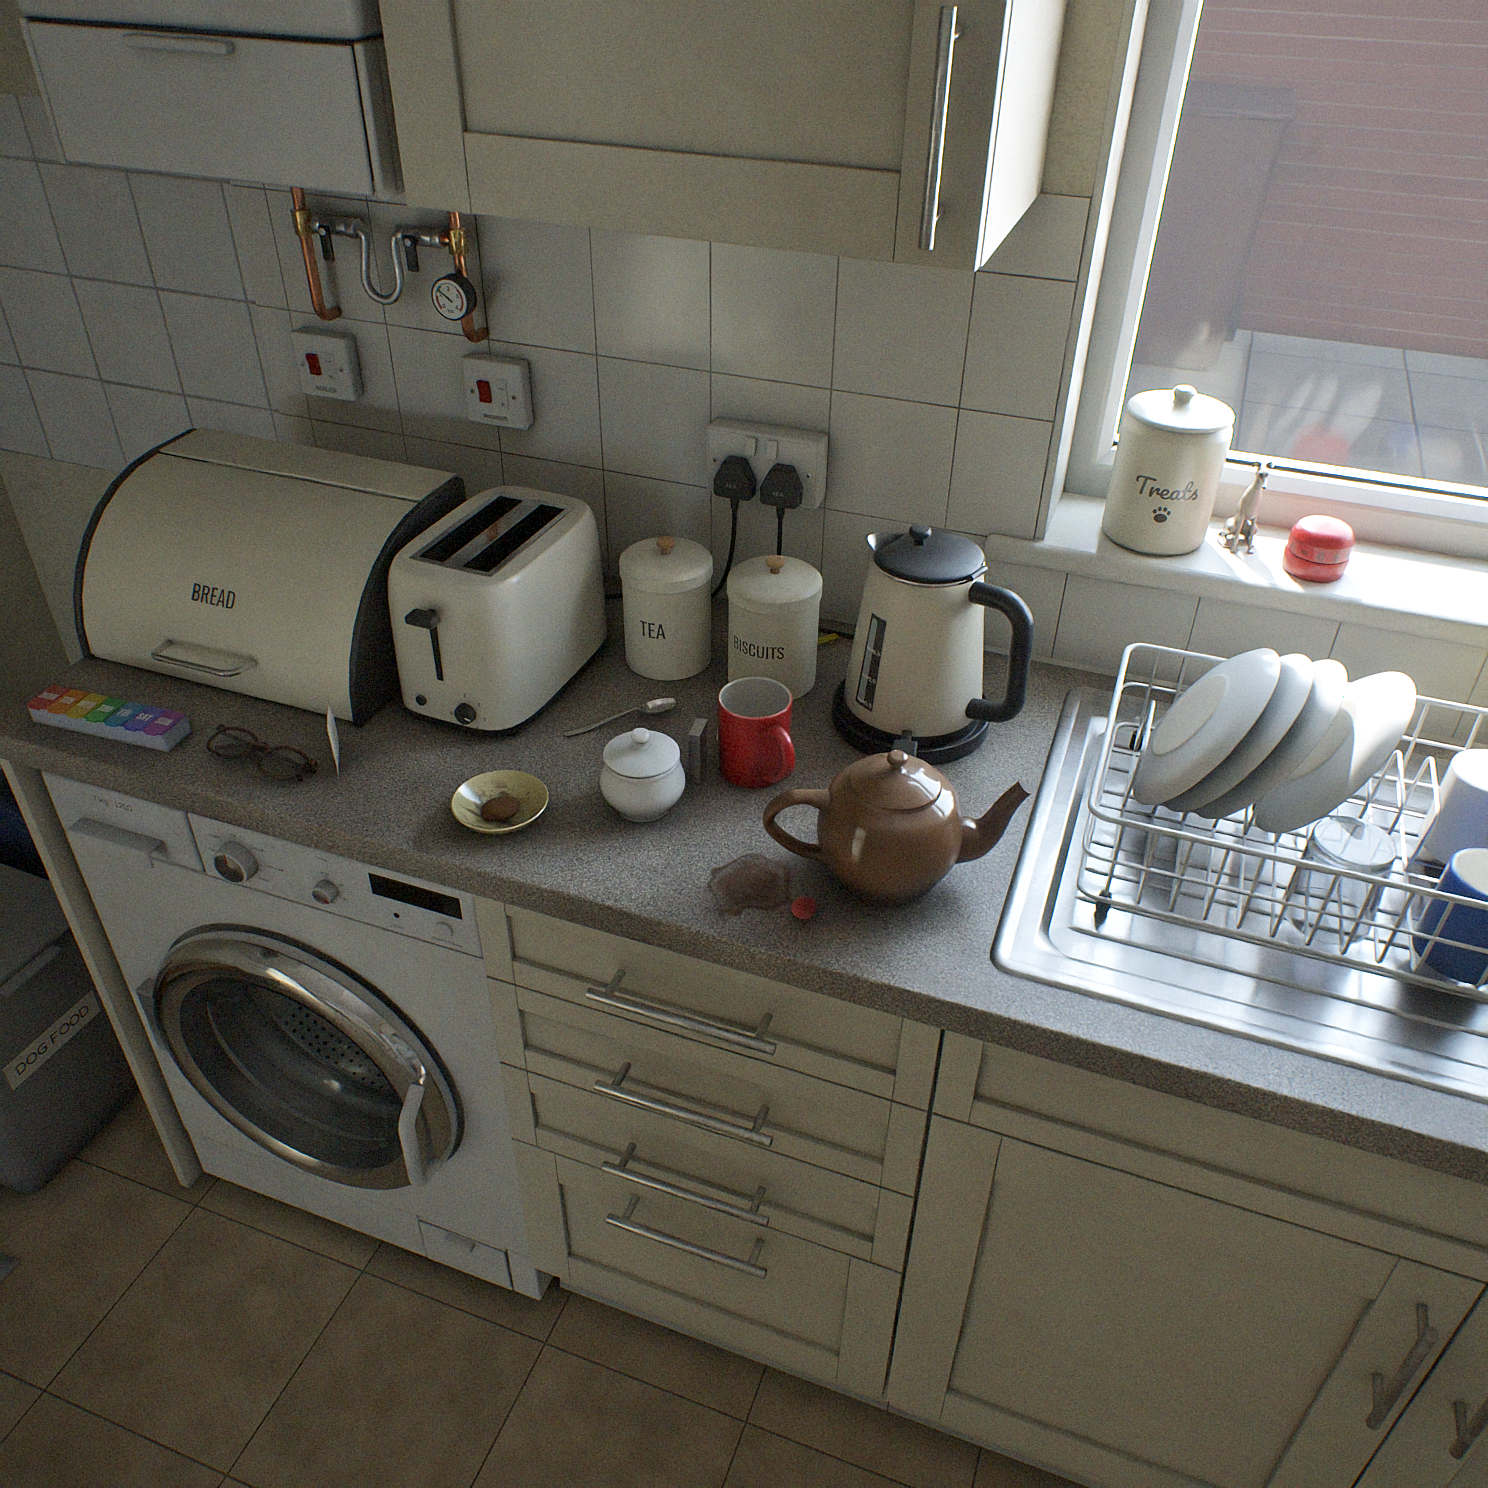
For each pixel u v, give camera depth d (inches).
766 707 53.57
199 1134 74.90
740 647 56.90
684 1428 66.19
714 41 39.78
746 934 45.87
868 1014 46.45
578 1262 64.95
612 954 50.34
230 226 64.49
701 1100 53.69
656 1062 53.34
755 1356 68.88
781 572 56.16
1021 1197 49.68
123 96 48.64
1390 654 54.97
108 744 54.76
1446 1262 43.00
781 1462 64.88
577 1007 52.65
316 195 61.29
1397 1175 42.00
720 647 61.87
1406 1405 48.17
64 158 51.37
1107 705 58.03
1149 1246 48.57
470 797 51.36
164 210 65.29
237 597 56.13
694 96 40.93
